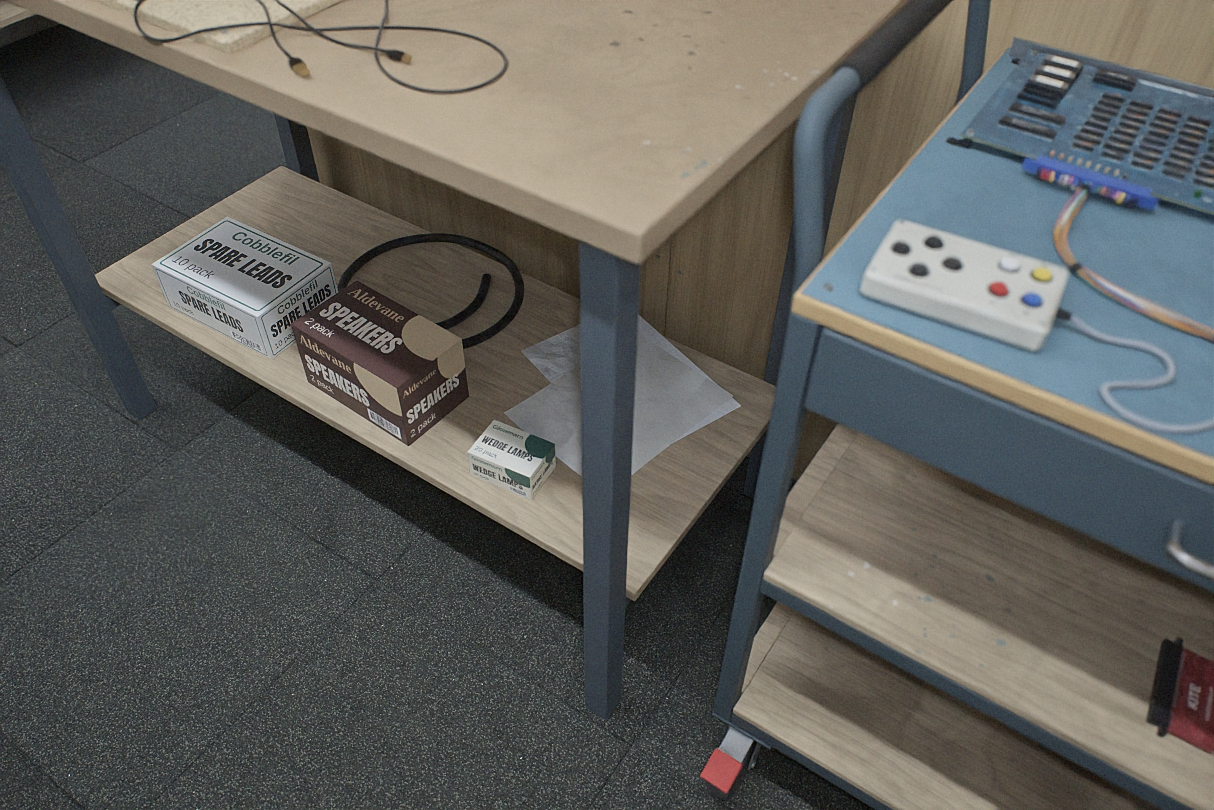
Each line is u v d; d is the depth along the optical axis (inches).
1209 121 35.38
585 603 47.85
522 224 68.01
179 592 61.13
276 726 54.94
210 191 92.74
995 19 41.81
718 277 60.32
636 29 38.29
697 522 65.43
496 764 53.52
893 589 38.57
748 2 40.17
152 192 92.53
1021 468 28.32
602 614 47.52
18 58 111.45
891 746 46.28
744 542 64.30
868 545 40.08
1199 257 30.72
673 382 58.64
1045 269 28.27
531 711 55.73
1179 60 38.76
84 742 54.17
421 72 35.59
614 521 42.08
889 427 30.33
